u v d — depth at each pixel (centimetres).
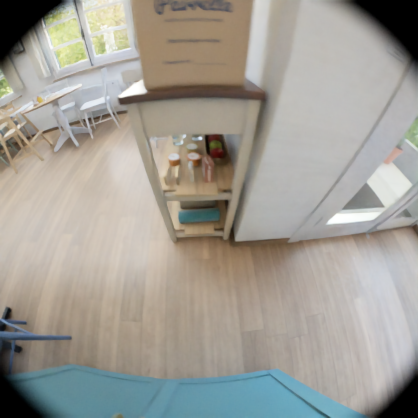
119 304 79.7
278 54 28.3
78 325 69.6
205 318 78.2
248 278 91.3
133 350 66.2
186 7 19.4
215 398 37.2
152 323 75.4
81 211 117.0
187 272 92.9
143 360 63.8
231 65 30.9
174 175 74.8
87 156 165.3
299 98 32.5
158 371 61.2
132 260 95.7
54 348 59.0
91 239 102.7
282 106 34.7
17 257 88.1
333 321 73.6
